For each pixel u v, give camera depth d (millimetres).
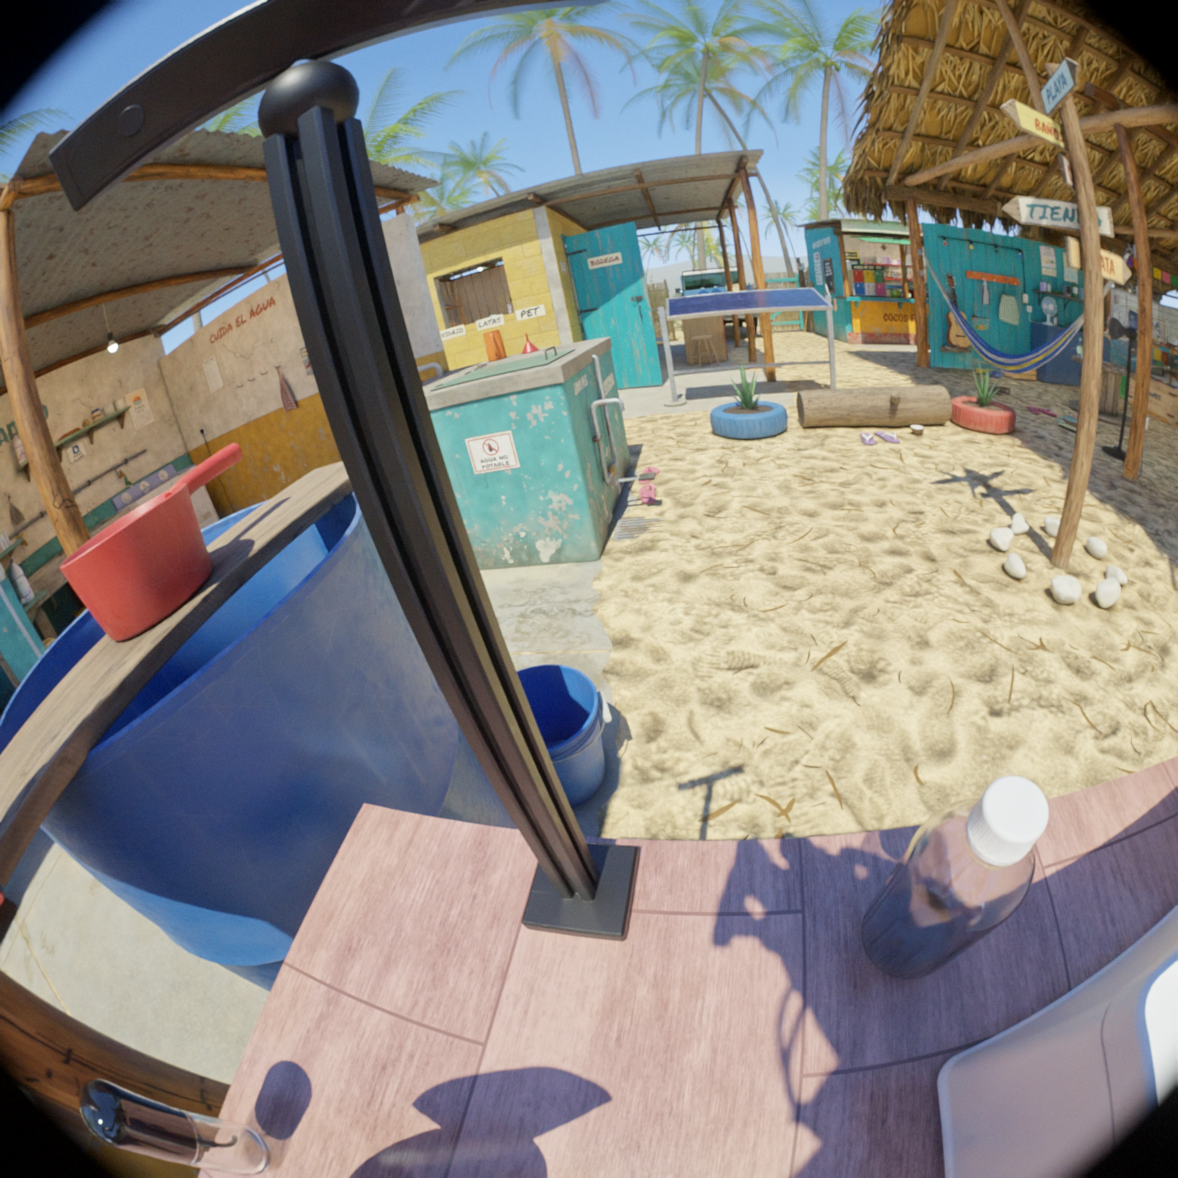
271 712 309
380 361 100
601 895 244
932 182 3629
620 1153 120
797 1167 94
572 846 214
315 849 343
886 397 2973
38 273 803
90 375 2337
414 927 245
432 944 235
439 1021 191
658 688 1422
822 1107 120
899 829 242
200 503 3337
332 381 101
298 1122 119
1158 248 2465
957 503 2018
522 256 4576
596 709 1046
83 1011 441
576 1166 115
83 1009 447
